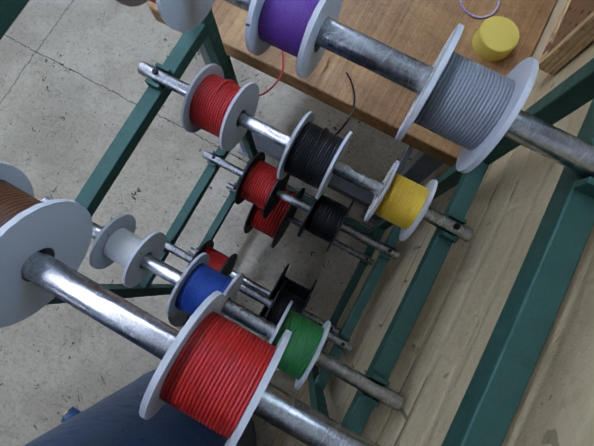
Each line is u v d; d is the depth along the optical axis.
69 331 1.550
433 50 0.765
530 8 0.780
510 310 0.274
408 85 0.278
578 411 0.246
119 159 0.578
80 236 0.293
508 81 0.260
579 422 0.241
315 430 0.231
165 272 0.526
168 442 0.744
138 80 1.734
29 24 1.788
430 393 0.456
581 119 0.440
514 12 0.778
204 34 0.624
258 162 0.945
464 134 0.269
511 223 0.480
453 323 0.494
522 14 0.777
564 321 0.301
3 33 0.326
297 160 0.530
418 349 0.562
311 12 0.270
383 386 0.505
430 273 0.544
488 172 0.666
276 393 0.238
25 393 1.510
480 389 0.260
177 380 0.221
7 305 0.253
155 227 1.620
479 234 0.563
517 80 0.259
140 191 1.647
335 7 0.287
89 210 0.571
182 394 0.222
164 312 1.561
